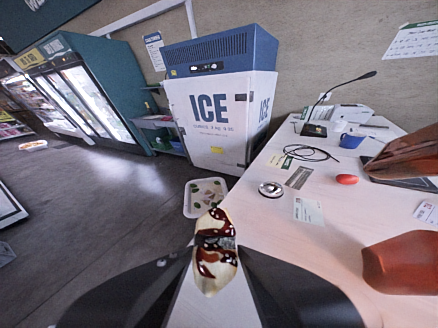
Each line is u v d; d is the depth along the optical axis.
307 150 0.727
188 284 0.272
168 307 0.066
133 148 2.492
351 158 0.630
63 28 2.053
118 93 1.787
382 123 1.015
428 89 0.996
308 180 0.518
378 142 0.752
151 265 0.069
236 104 0.980
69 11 1.780
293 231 0.351
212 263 0.093
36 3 1.891
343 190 0.462
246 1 1.077
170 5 1.264
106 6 1.562
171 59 1.060
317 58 1.128
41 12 1.987
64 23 1.968
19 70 2.154
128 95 1.890
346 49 1.030
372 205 0.403
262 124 1.383
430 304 0.228
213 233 0.107
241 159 1.365
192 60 0.997
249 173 0.582
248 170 0.602
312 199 0.437
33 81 2.265
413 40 0.884
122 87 1.803
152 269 0.065
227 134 1.214
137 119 1.868
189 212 1.245
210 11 1.210
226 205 0.439
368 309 0.227
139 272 0.061
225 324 0.224
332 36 1.015
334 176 0.528
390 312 0.223
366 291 0.246
